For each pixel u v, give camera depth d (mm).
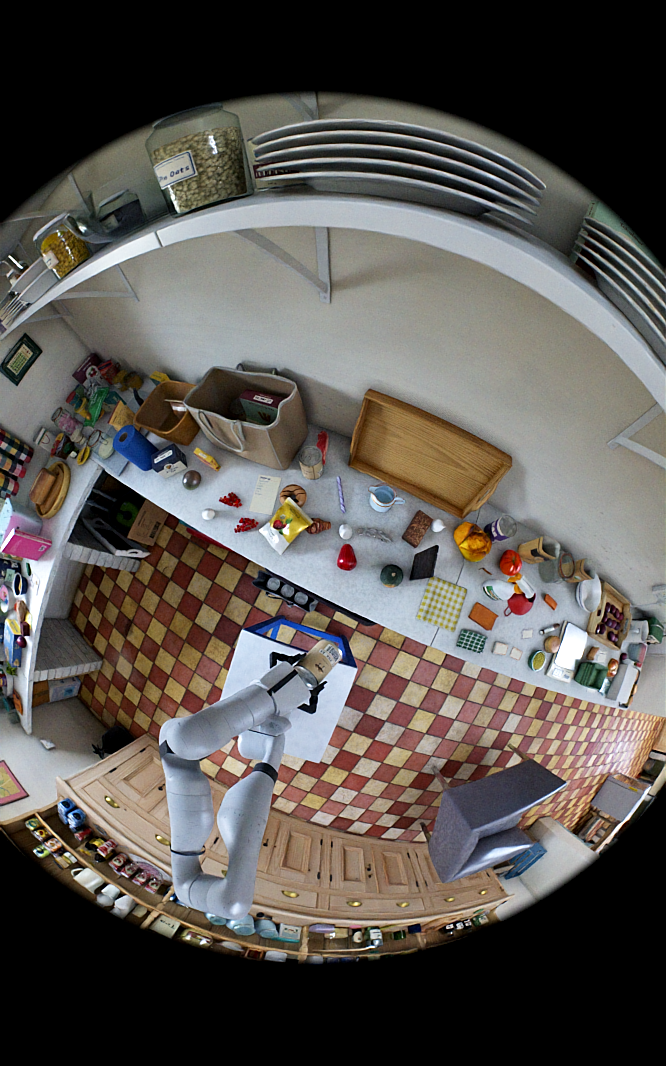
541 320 243
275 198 91
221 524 902
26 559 945
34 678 832
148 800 771
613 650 619
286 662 526
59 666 1073
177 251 365
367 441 826
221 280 458
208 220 98
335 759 1287
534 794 543
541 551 661
